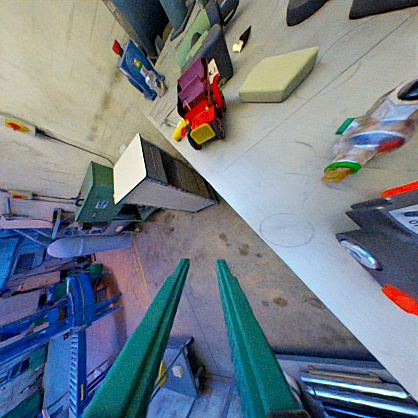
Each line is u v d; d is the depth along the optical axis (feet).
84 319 6.308
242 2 0.893
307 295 2.546
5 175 3.184
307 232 0.509
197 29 0.906
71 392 5.438
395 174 0.394
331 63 0.531
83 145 3.280
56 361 18.488
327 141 0.507
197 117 0.747
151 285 5.984
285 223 0.560
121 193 2.181
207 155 0.912
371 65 0.457
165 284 0.246
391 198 0.292
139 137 1.996
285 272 2.821
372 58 0.458
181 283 0.257
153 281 5.924
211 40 0.682
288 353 2.612
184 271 0.305
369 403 1.639
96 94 2.568
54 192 4.145
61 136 2.940
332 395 1.840
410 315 0.349
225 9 0.840
